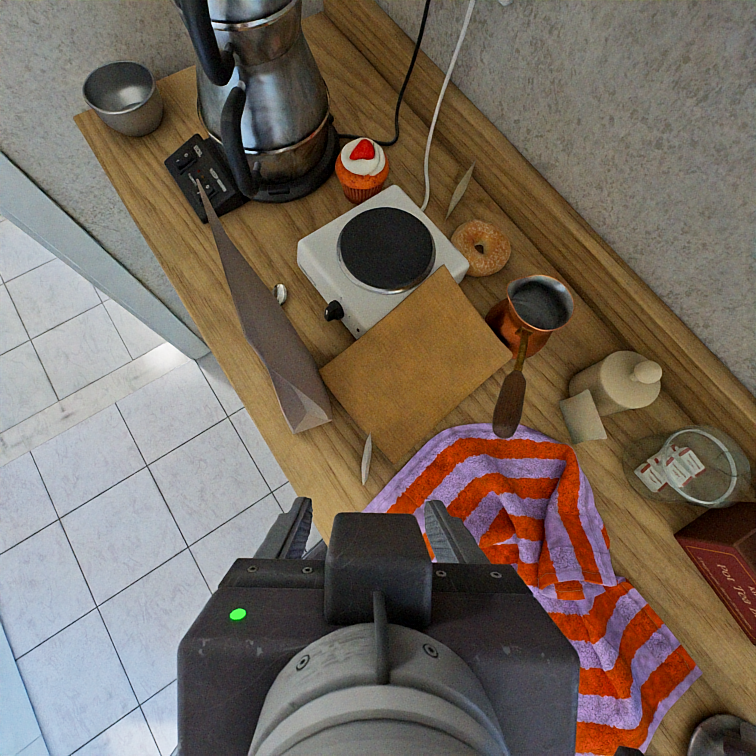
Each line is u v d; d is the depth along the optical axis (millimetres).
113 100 553
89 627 1146
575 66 376
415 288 436
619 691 354
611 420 451
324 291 460
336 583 102
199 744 96
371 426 437
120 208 752
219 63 321
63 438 1298
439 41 500
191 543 1216
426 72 518
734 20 272
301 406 384
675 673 378
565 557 362
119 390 1348
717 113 306
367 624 98
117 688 1105
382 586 102
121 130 530
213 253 502
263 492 1263
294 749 66
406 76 529
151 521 1231
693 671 378
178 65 608
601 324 486
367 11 550
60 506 1238
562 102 406
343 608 102
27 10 470
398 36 536
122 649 1132
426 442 440
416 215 463
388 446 433
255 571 132
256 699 95
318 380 418
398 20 540
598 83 367
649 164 368
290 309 482
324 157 522
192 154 508
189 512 1241
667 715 371
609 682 369
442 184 541
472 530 388
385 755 58
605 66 355
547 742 96
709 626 393
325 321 479
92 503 1243
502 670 95
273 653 95
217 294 486
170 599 1171
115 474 1269
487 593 121
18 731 1018
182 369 1374
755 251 334
